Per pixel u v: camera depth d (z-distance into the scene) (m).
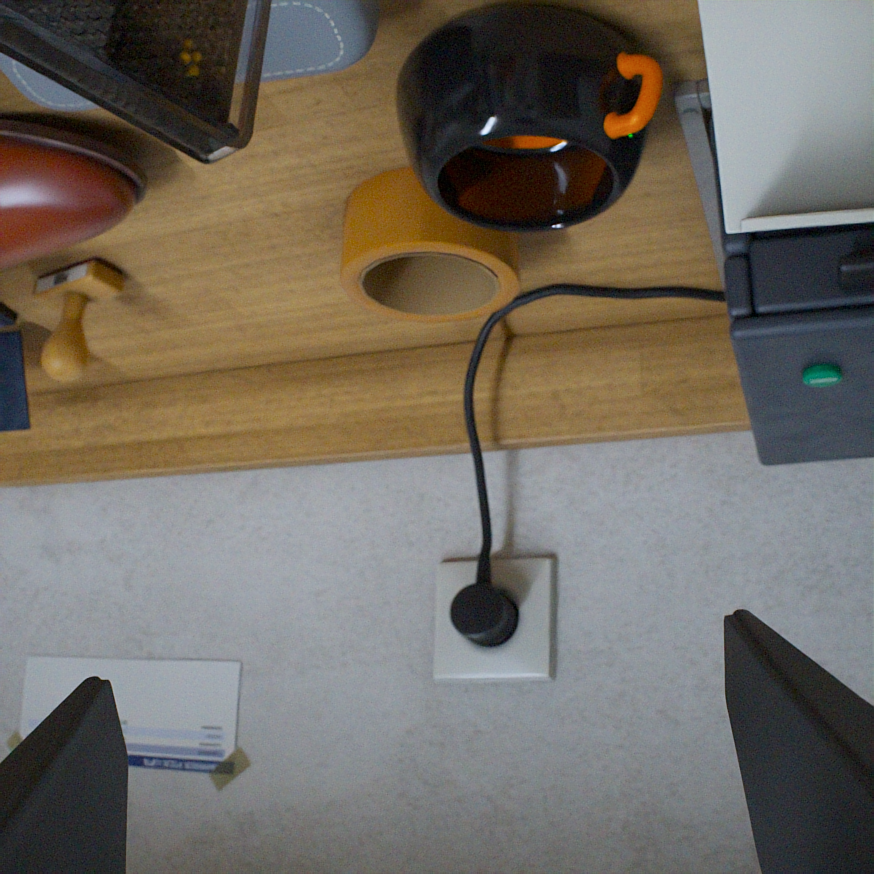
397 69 0.488
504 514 0.753
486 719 0.710
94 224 0.534
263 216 0.622
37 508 0.903
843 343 0.453
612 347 0.743
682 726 0.664
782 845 0.104
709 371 0.713
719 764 0.648
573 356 0.751
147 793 0.779
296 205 0.609
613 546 0.719
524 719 0.701
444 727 0.718
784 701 0.100
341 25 0.396
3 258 0.549
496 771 0.696
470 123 0.430
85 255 0.671
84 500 0.887
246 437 0.824
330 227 0.633
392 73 0.491
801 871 0.098
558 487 0.746
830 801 0.090
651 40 0.458
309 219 0.624
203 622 0.809
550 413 0.743
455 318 0.635
